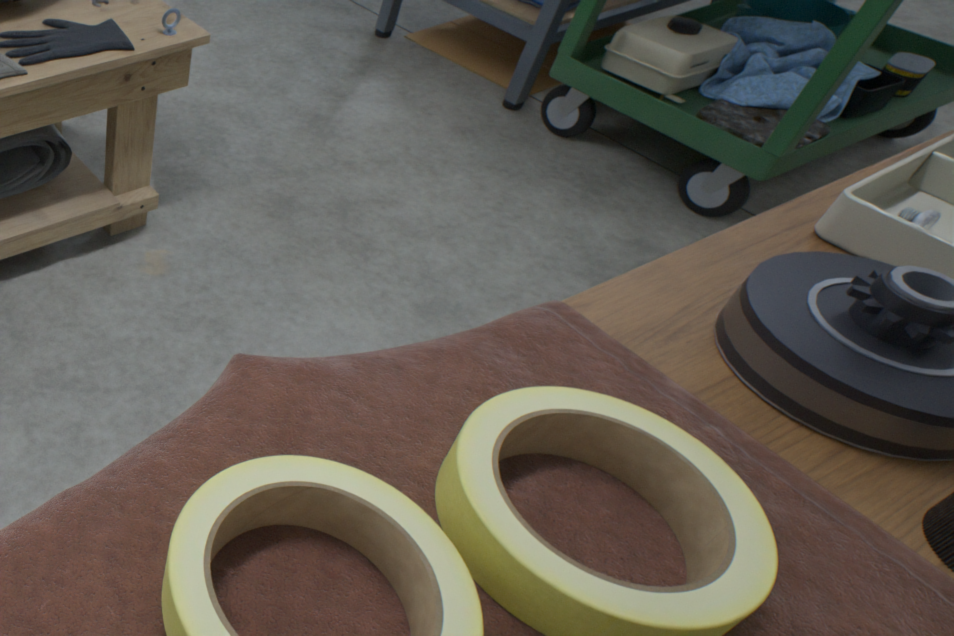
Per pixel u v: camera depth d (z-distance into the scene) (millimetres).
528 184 1816
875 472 350
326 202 1790
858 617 303
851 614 304
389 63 2232
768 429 368
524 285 1581
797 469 350
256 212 1771
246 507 318
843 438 360
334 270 1628
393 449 362
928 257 421
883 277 360
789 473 348
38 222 1577
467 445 327
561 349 403
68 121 2064
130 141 1578
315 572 321
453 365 396
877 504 339
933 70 1825
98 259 1674
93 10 1503
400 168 1874
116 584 320
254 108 2083
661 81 1739
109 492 350
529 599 295
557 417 340
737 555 290
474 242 1678
